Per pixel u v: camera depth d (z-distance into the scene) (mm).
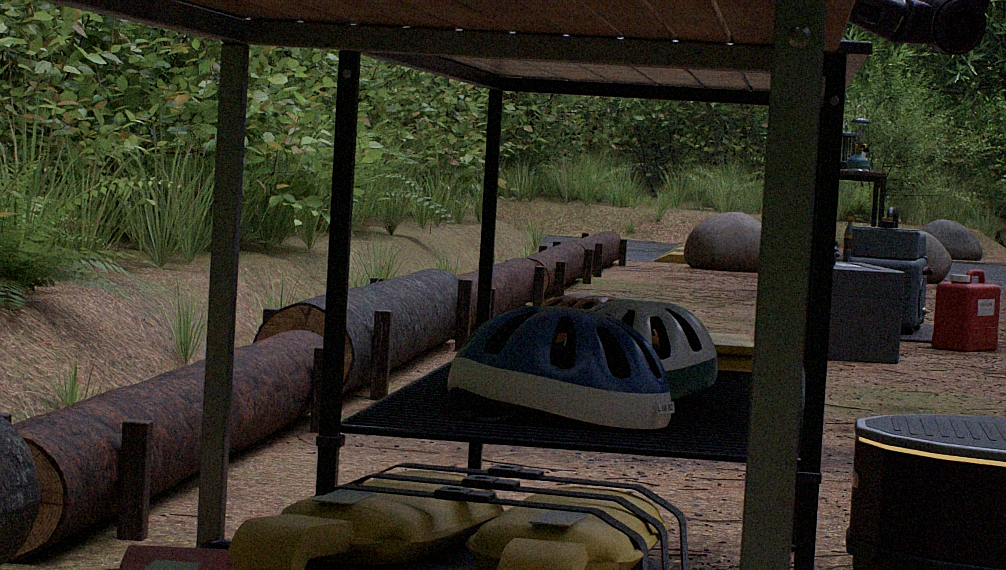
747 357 3858
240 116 2199
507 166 22186
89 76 7065
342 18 2146
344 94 2761
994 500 3442
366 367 6082
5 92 7063
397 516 1857
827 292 2698
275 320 5857
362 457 4995
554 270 10892
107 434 3826
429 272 7850
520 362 2915
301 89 10556
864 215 21871
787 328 1070
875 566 3598
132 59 8594
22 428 3618
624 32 2079
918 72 30502
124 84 7755
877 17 3795
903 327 9716
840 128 2686
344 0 1890
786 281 1069
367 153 9037
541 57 2158
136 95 8504
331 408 2783
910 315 9699
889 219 9771
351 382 5933
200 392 4462
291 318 5851
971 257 19630
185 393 4373
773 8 1657
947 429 3676
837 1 1553
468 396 3052
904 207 21471
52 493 3541
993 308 9210
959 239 19639
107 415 3910
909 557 3520
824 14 1061
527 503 1889
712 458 2752
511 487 1963
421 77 12603
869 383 7470
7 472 3288
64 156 7658
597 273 13242
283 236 8822
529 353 2914
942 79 29691
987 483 3447
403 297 6883
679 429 2968
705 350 3287
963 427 3720
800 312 1068
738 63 2134
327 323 2778
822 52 1062
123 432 3814
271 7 2011
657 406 2904
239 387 4738
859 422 3712
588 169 23268
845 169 12054
